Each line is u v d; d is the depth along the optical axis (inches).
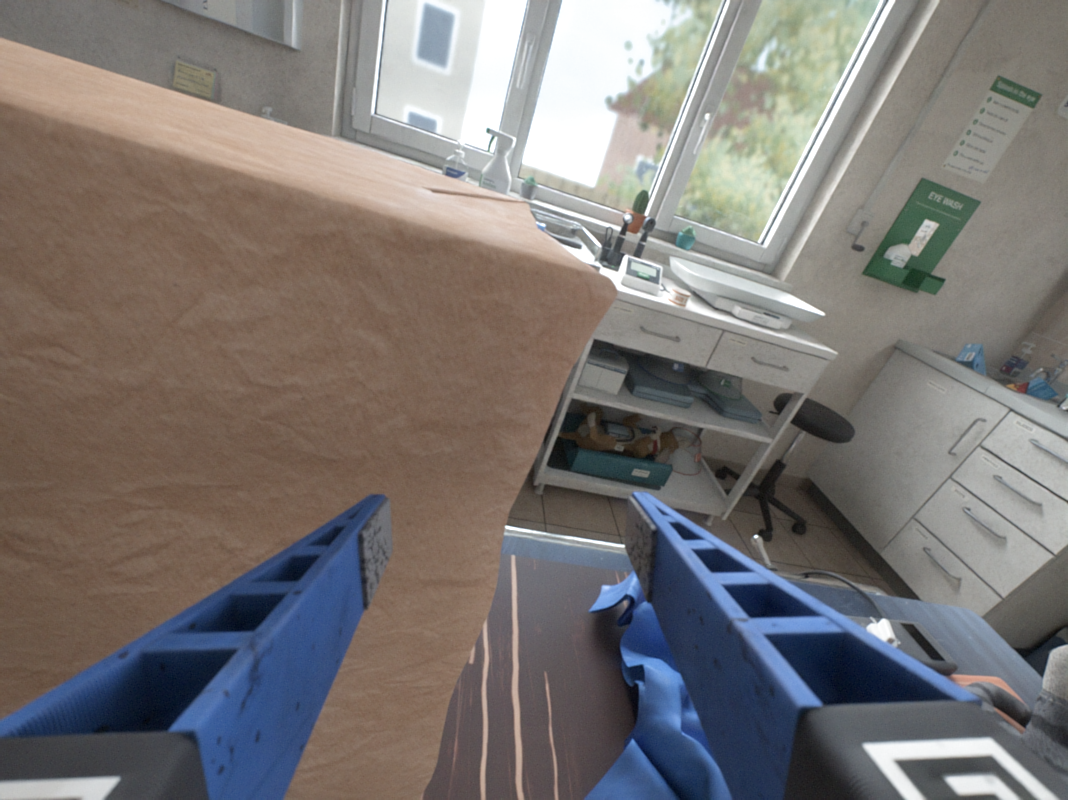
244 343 4.23
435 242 3.97
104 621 5.31
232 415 4.51
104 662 2.09
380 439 5.03
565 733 14.39
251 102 58.49
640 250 64.76
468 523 5.90
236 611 2.70
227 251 3.82
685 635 3.11
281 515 5.40
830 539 86.43
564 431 77.96
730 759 2.47
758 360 62.06
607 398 64.28
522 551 20.41
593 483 71.04
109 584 5.10
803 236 73.75
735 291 61.01
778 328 61.85
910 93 63.75
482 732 13.72
